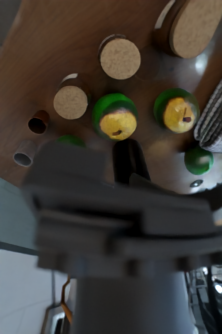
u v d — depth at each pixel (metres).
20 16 0.133
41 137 0.285
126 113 0.188
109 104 0.185
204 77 0.197
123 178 0.239
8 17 0.650
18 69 0.172
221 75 0.192
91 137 0.298
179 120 0.189
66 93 0.152
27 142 0.280
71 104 0.165
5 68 0.168
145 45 0.163
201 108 0.247
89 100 0.232
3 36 0.697
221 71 0.187
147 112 0.257
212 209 0.057
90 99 0.230
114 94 0.195
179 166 0.398
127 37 0.154
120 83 0.211
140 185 0.136
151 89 0.220
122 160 0.263
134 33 0.150
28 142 0.281
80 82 0.182
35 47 0.153
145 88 0.219
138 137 0.305
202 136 0.257
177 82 0.208
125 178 0.237
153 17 0.138
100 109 0.190
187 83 0.208
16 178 0.395
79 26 0.141
